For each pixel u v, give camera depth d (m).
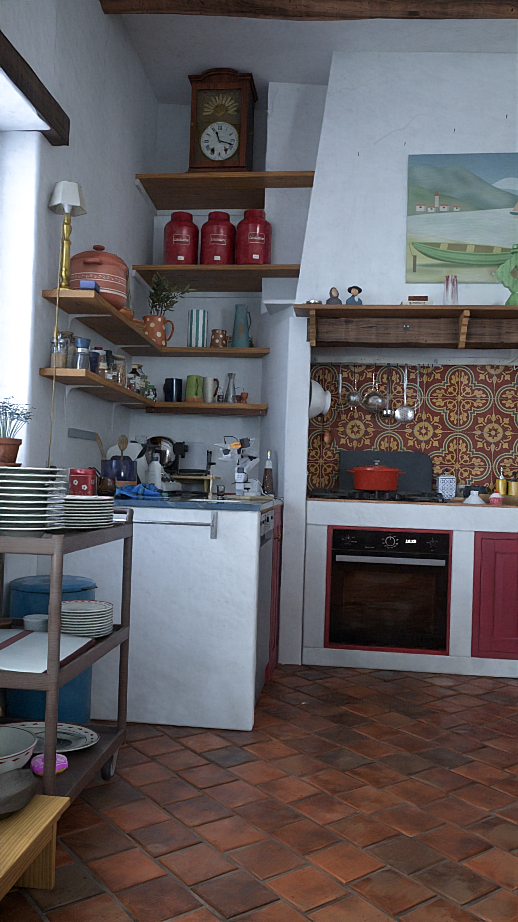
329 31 4.043
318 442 4.566
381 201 4.051
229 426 4.539
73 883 1.802
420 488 4.451
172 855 1.948
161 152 5.115
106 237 3.992
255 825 2.136
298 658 3.958
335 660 3.934
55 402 3.292
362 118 4.139
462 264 3.911
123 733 2.437
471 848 2.035
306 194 4.612
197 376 4.400
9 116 2.890
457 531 3.869
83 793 2.303
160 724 2.957
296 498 3.974
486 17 3.558
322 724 3.014
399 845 2.039
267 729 2.933
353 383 4.546
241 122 4.514
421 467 4.467
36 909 1.699
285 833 2.088
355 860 1.951
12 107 2.817
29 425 3.009
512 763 2.663
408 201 3.998
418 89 4.126
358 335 3.940
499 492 4.338
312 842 2.042
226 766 2.554
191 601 2.933
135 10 3.797
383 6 3.555
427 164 4.017
